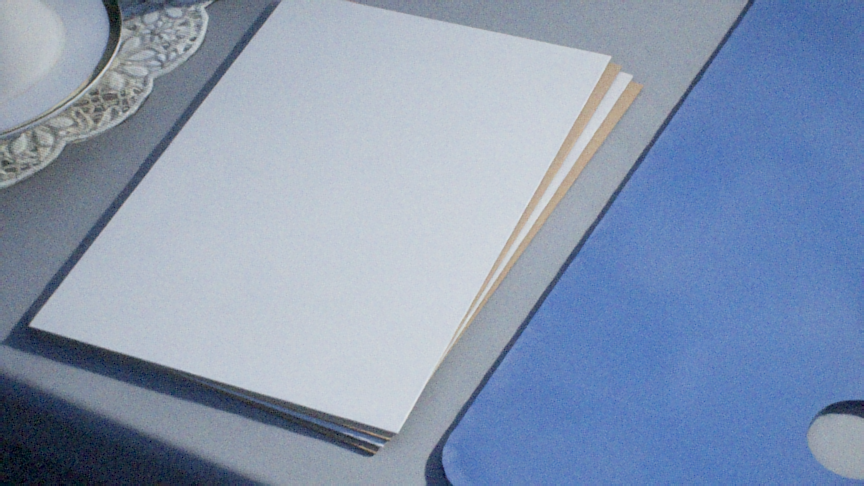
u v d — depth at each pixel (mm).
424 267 643
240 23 759
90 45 723
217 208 673
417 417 601
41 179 700
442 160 682
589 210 664
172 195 680
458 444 588
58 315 641
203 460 597
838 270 629
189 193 680
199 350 624
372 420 595
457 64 721
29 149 712
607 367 606
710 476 571
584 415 592
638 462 577
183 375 620
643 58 722
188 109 722
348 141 694
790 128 682
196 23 760
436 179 675
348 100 711
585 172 678
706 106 694
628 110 701
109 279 651
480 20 748
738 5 741
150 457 606
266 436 601
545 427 590
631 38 732
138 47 751
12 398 629
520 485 574
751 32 724
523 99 703
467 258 645
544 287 638
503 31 741
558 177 674
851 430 583
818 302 619
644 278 633
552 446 584
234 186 681
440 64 722
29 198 693
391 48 732
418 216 662
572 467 578
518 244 651
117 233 668
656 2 747
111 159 705
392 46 733
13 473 1564
